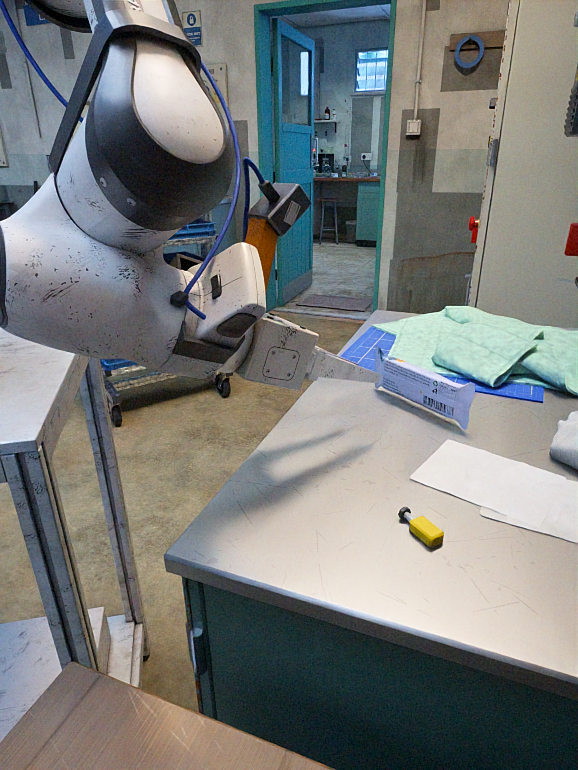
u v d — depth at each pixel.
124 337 0.380
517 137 1.248
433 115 3.245
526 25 1.159
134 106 0.307
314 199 7.379
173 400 2.744
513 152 1.263
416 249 3.602
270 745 0.324
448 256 3.542
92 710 0.345
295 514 0.469
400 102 3.284
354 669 0.405
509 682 0.353
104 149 0.311
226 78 3.619
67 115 0.359
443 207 3.432
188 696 1.244
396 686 0.395
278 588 0.390
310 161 4.606
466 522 0.457
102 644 1.125
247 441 2.346
